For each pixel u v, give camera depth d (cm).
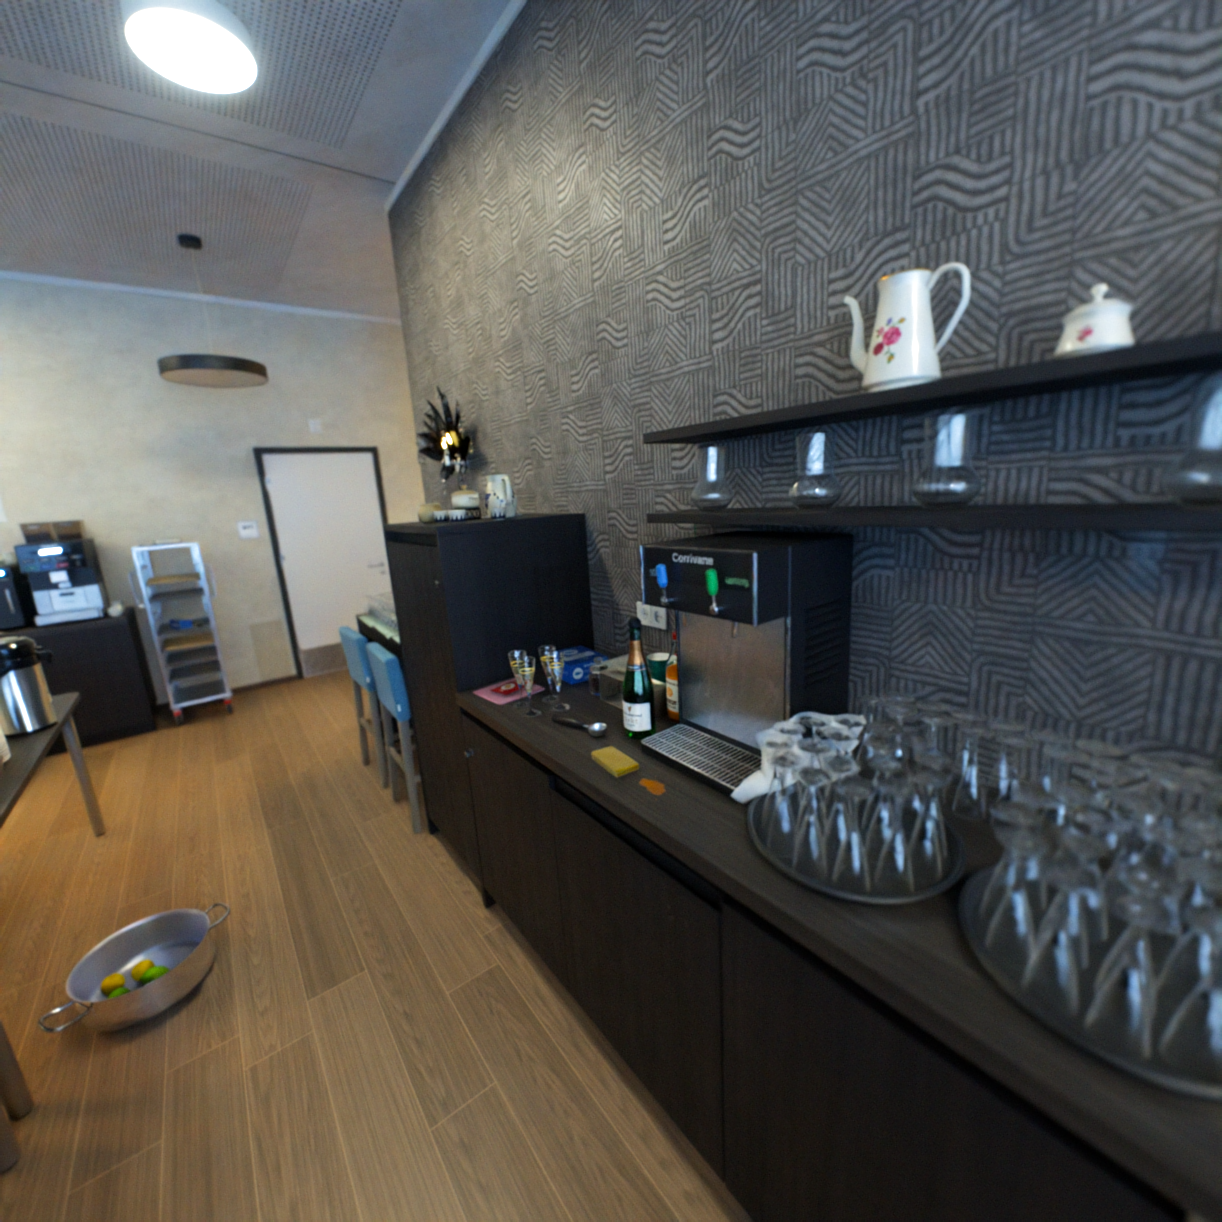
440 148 254.0
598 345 189.1
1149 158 80.3
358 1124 138.7
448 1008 169.8
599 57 164.4
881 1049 76.2
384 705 269.2
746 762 129.8
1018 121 91.3
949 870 90.3
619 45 157.3
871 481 122.6
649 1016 125.8
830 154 116.6
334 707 433.6
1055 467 96.1
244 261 377.6
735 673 128.1
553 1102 141.3
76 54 199.4
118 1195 126.0
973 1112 66.8
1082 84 84.4
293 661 505.5
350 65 215.3
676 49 142.3
